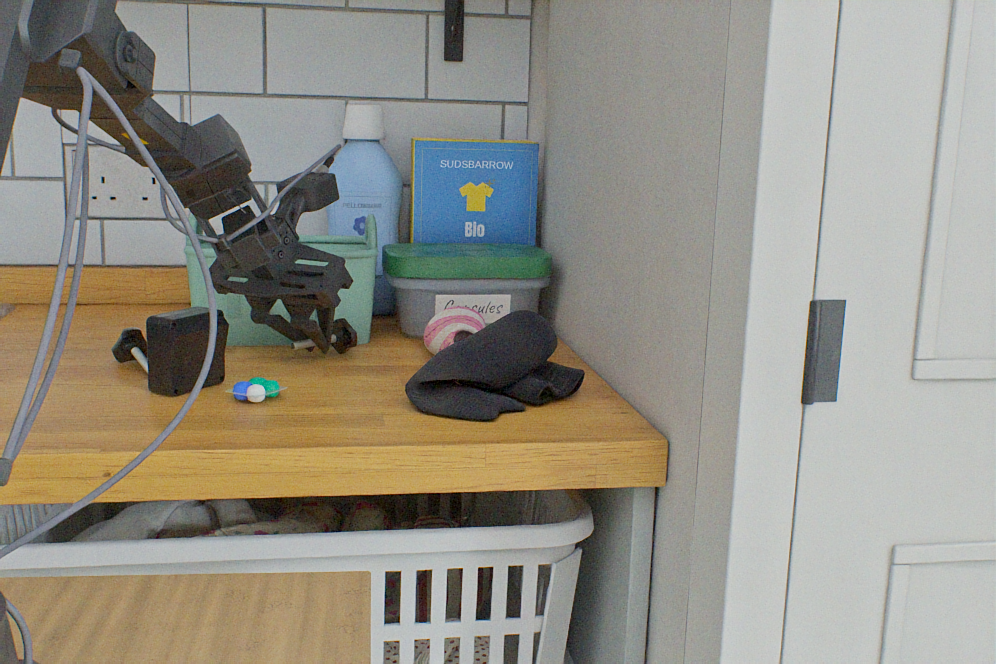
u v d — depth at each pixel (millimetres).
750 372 712
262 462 802
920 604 775
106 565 854
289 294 986
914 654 783
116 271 1339
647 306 913
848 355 726
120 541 846
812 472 739
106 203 1331
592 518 941
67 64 586
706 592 779
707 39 772
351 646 665
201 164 844
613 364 1017
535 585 925
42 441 803
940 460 754
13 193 1312
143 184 1333
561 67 1224
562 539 904
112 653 648
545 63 1393
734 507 731
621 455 848
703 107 781
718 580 755
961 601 780
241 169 878
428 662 972
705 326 778
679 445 835
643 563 895
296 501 1435
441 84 1369
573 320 1173
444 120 1379
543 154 1416
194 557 851
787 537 742
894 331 728
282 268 1009
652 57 897
